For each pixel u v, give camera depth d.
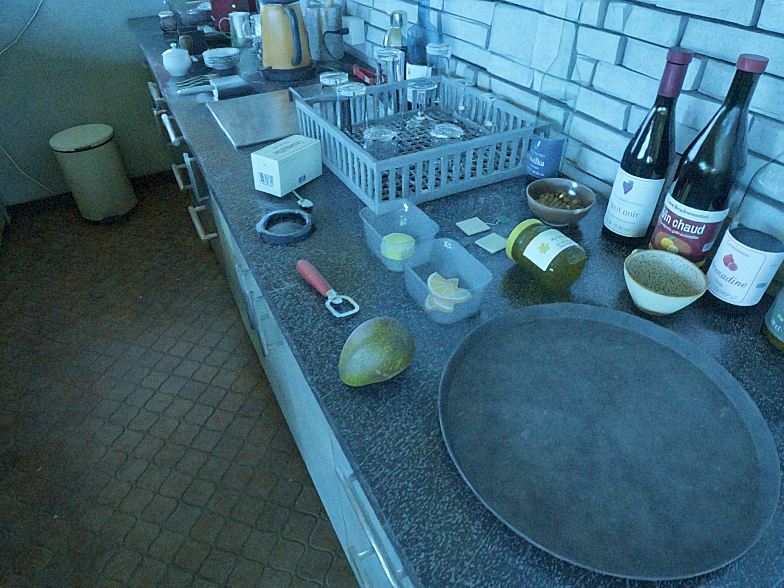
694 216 0.684
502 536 0.458
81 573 1.263
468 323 0.684
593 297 0.725
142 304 2.104
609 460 0.514
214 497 1.434
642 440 0.532
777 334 0.627
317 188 0.989
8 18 2.189
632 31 0.801
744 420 0.549
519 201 0.945
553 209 0.825
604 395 0.580
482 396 0.581
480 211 0.917
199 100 1.413
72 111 2.526
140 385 1.762
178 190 2.899
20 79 2.341
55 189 2.692
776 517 0.466
